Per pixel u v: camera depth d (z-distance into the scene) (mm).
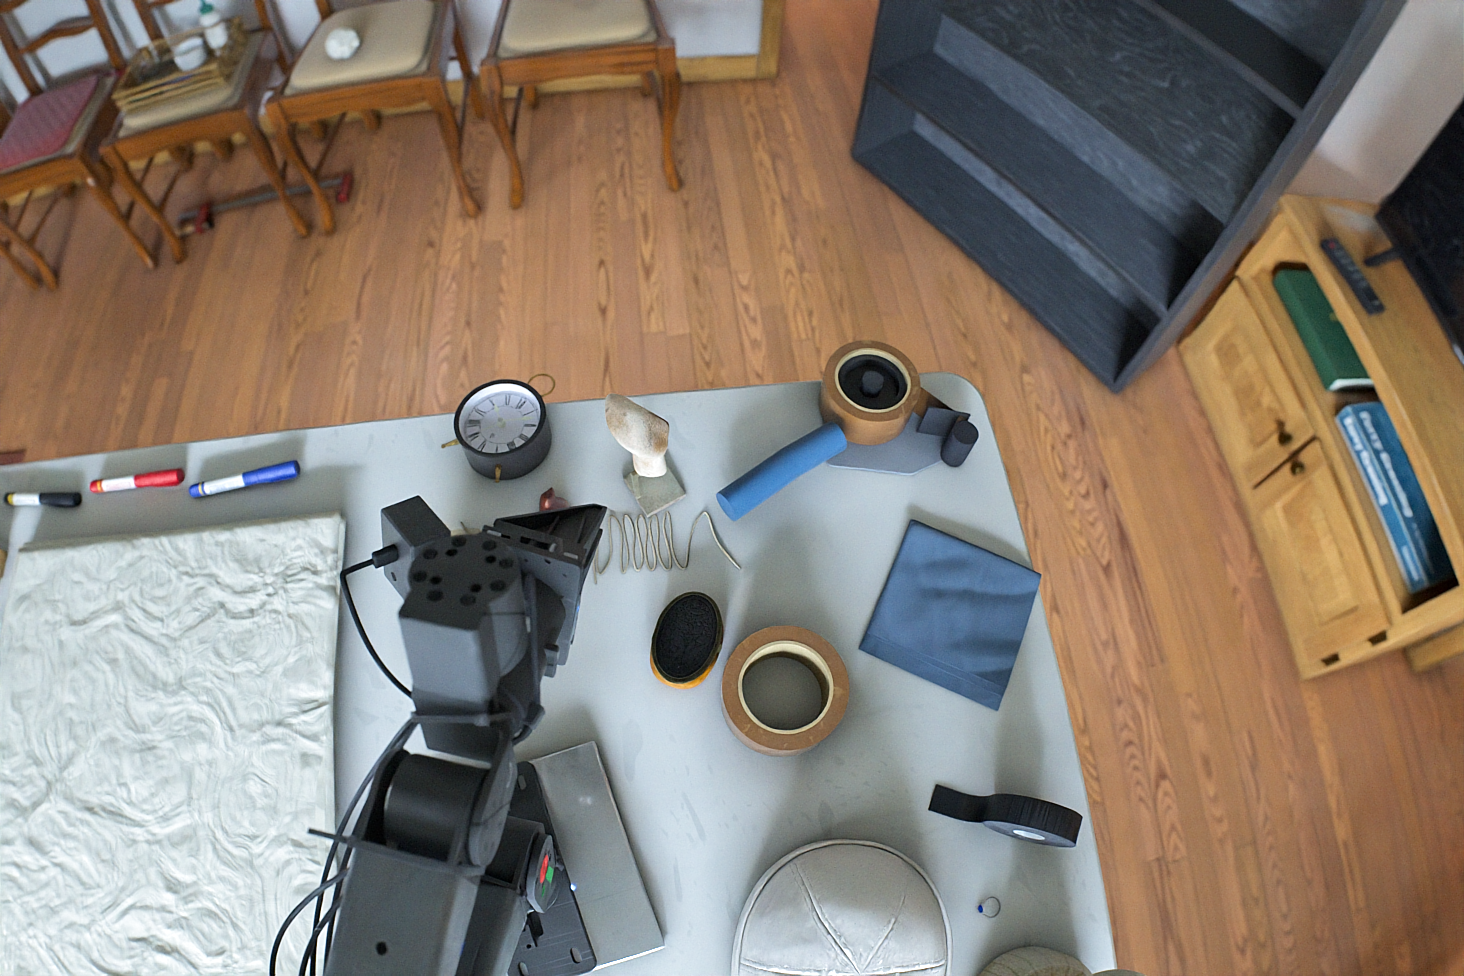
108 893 552
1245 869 1227
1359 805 1266
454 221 1977
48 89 1791
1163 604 1498
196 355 1774
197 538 730
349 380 1735
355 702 680
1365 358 1189
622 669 704
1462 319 1066
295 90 1591
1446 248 1078
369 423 823
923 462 805
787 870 583
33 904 534
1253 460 1539
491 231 1957
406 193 2034
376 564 500
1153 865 1247
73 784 598
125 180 1630
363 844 343
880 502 787
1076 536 1572
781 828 638
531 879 481
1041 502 1609
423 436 816
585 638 717
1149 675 1426
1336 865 1210
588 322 1815
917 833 635
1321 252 1252
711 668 696
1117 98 1326
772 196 2024
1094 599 1505
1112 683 1421
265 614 694
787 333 1806
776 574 750
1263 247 1441
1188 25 1080
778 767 664
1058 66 1389
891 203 2023
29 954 509
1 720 619
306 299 1855
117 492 777
